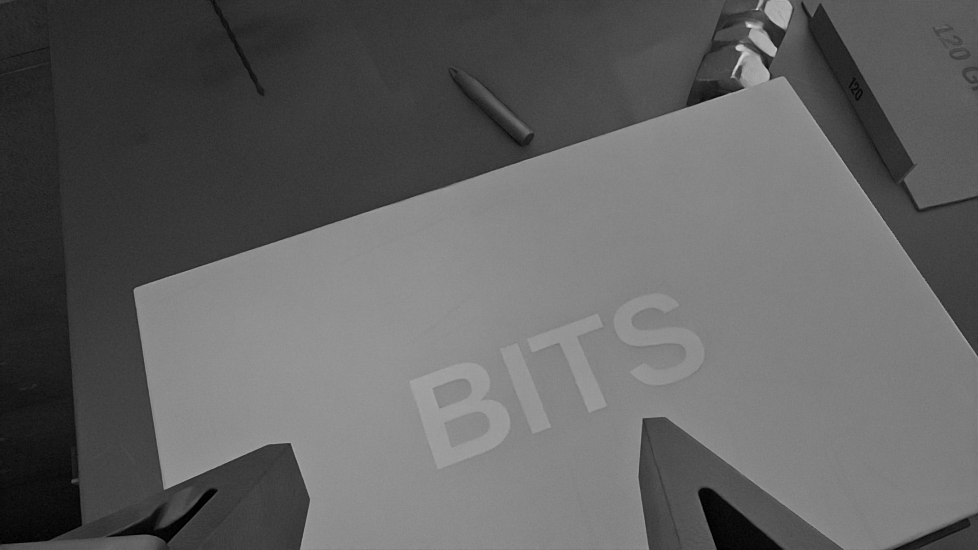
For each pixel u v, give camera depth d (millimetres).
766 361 191
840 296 198
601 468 181
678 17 309
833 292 199
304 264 208
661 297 200
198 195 278
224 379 194
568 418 186
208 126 292
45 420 747
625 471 180
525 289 202
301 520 126
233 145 288
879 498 176
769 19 271
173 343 199
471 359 194
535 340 195
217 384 193
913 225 263
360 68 303
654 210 212
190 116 295
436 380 192
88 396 245
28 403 699
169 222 273
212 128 292
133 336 254
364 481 181
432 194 217
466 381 192
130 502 229
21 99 376
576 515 176
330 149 285
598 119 287
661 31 306
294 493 123
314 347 197
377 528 176
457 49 305
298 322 200
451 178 278
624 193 215
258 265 208
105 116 296
